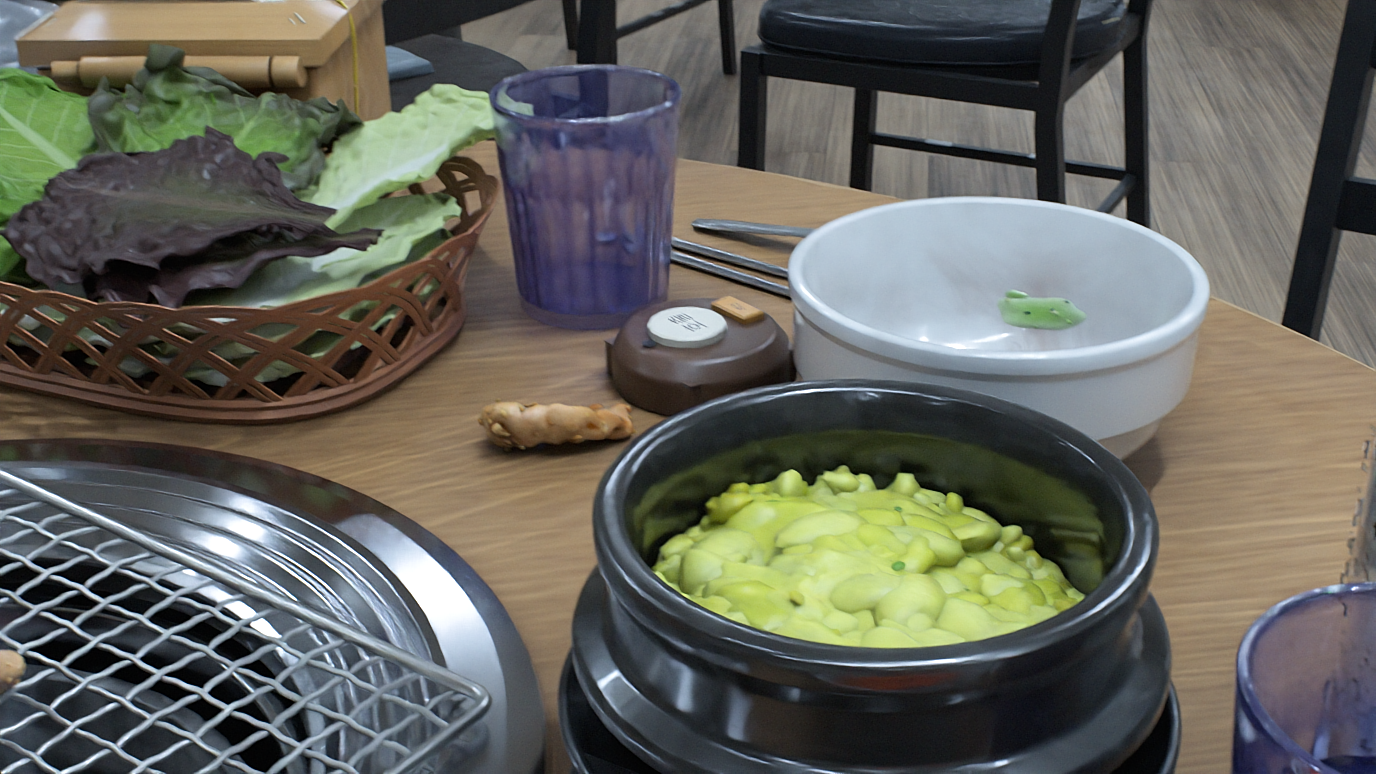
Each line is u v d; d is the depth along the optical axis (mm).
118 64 700
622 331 584
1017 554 406
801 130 3159
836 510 403
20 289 546
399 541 484
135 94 665
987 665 324
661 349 567
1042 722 340
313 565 479
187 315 532
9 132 642
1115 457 392
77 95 689
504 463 539
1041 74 1972
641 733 351
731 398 421
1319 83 3377
